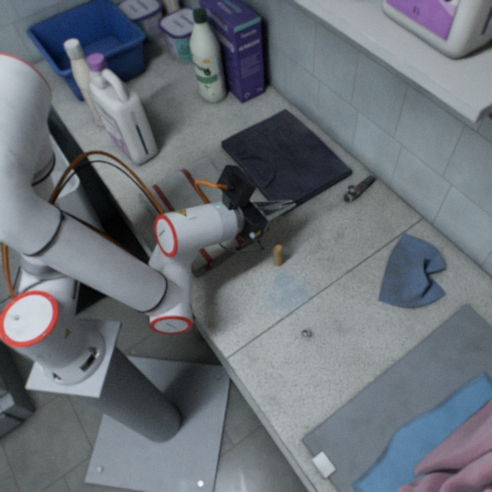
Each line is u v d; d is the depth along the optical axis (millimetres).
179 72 1430
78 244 610
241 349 928
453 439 655
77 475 1641
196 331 1852
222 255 1046
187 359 1853
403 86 900
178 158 1227
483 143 806
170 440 1674
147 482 1602
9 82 563
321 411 852
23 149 543
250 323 957
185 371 1812
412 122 934
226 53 1240
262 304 979
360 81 1005
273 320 958
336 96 1113
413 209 1089
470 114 512
